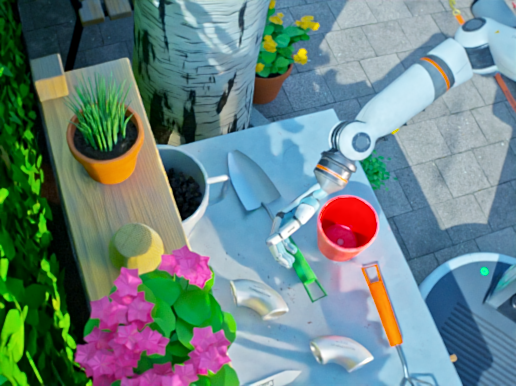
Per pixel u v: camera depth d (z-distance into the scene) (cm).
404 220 227.1
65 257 206.8
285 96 245.8
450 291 188.6
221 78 148.5
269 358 115.5
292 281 122.6
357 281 123.8
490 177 238.8
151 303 65.7
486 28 115.6
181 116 159.9
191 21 129.2
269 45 207.0
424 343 119.4
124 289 64.3
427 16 272.7
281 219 114.3
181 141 168.9
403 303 122.6
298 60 213.8
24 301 115.7
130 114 88.4
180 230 90.0
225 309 118.9
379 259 126.3
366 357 112.5
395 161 237.7
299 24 219.0
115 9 200.6
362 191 132.7
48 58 95.2
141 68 153.0
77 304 200.2
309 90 248.2
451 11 275.8
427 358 118.1
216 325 69.9
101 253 87.4
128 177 92.9
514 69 109.2
